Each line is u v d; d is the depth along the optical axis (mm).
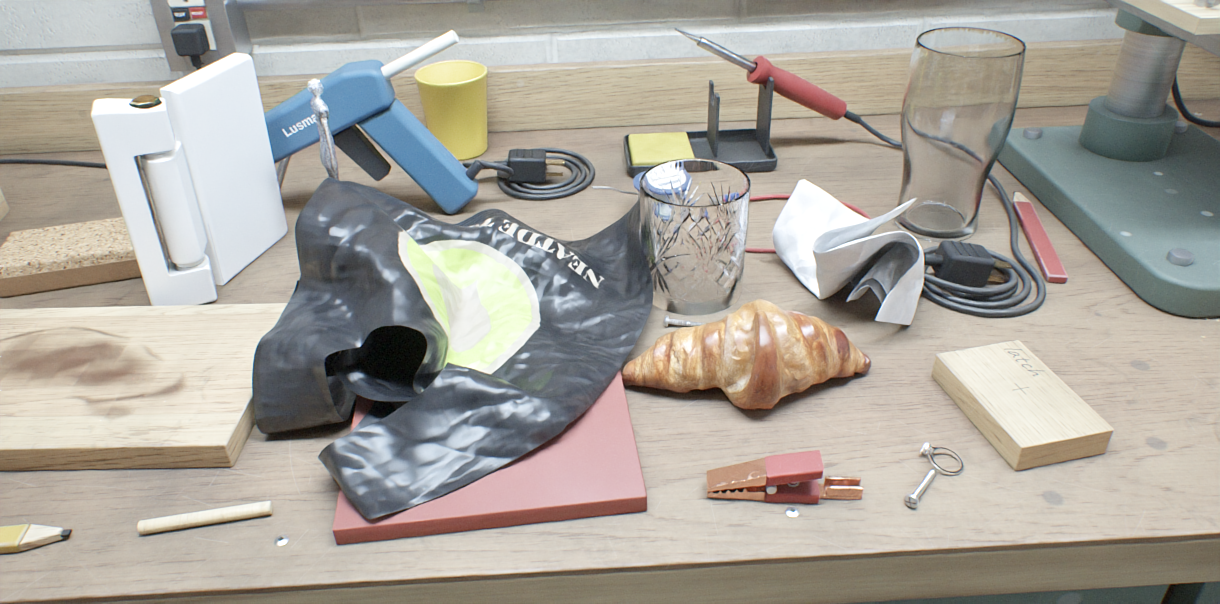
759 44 935
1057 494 484
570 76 919
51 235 718
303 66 925
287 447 535
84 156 927
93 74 920
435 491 480
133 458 518
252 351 589
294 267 718
